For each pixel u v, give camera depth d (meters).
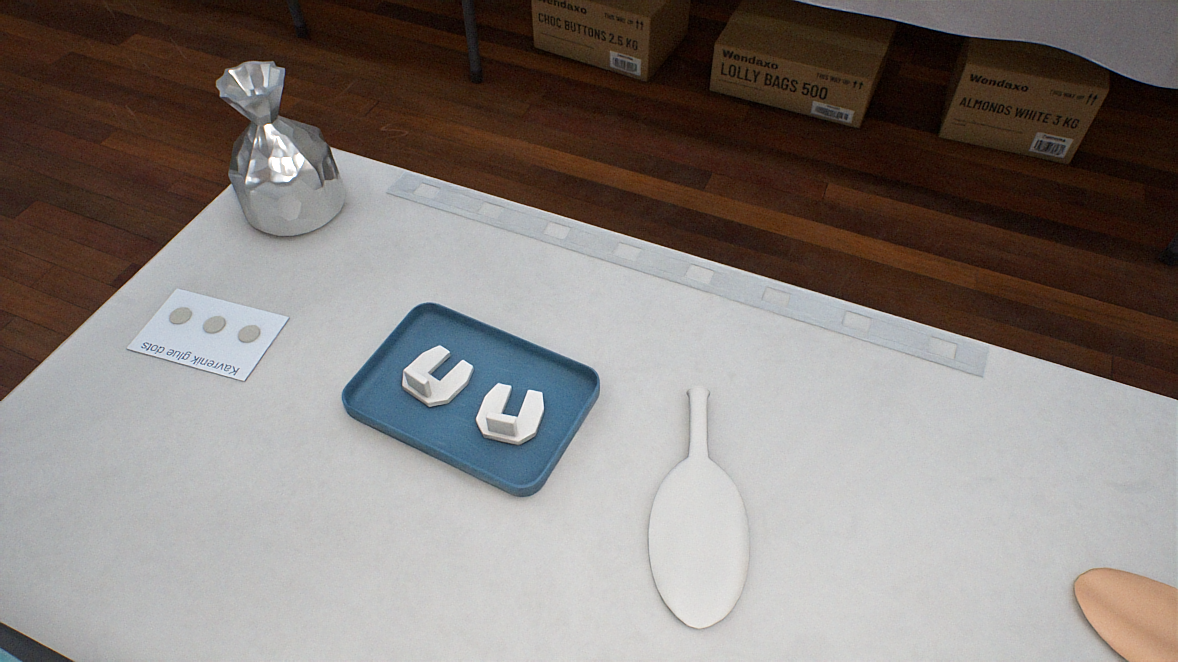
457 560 0.418
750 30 1.840
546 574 0.413
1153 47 1.206
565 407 0.471
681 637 0.393
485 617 0.400
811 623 0.397
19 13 2.131
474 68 1.897
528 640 0.393
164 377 0.490
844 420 0.468
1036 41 1.303
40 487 0.445
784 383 0.484
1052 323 1.467
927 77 1.929
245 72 0.516
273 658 0.388
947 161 1.742
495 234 0.563
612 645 0.391
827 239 1.601
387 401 0.475
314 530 0.429
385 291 0.531
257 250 0.555
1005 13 1.281
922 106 1.860
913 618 0.398
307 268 0.544
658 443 0.460
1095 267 1.550
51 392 0.484
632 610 0.401
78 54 2.013
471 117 1.847
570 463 0.452
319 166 0.543
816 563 0.416
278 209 0.543
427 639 0.393
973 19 1.298
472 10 1.791
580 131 1.814
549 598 0.405
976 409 0.472
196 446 0.461
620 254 0.550
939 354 0.497
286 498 0.440
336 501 0.439
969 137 1.765
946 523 0.429
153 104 1.885
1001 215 1.639
